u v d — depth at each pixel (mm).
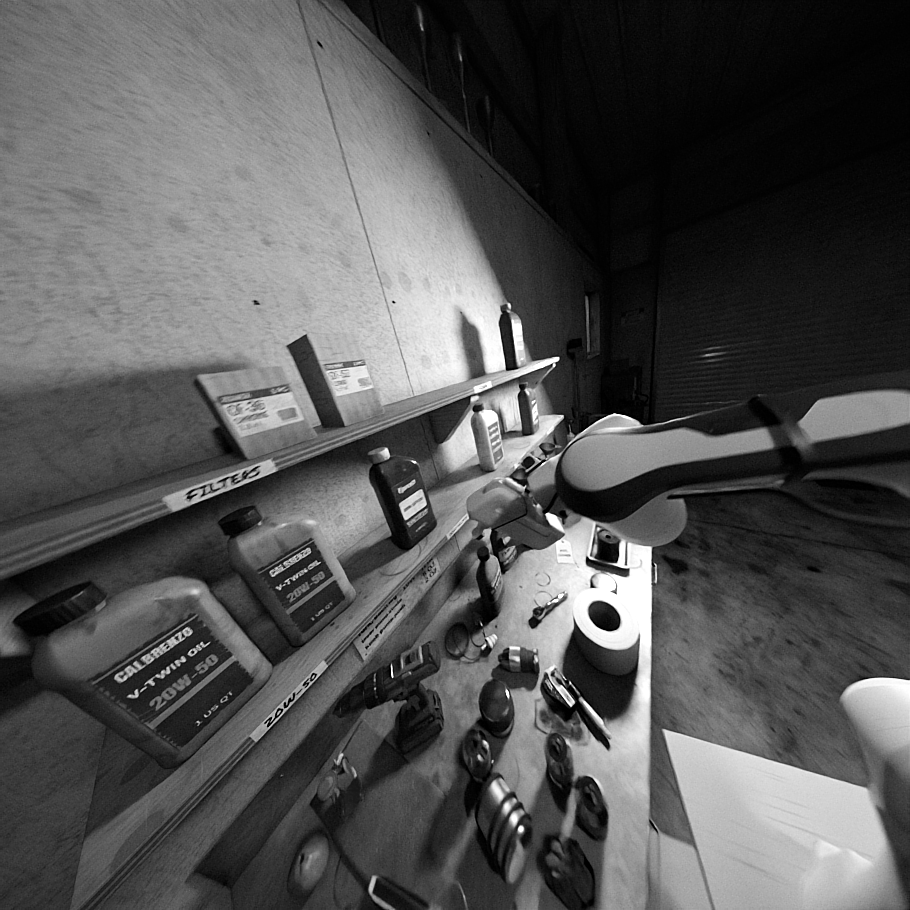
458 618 779
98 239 295
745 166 2423
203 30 354
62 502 284
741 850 347
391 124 606
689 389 3570
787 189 2519
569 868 355
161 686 247
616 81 1969
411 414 444
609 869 367
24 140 258
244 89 391
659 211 3108
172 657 253
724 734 985
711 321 3182
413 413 447
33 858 279
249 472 265
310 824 462
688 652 1248
